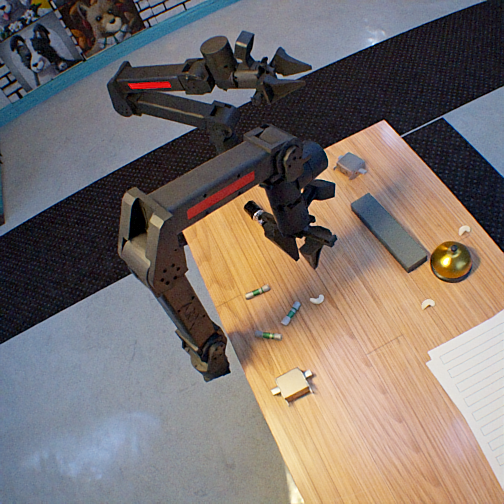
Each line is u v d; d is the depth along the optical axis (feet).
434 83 8.126
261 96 3.079
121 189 8.627
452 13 9.084
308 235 2.697
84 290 7.653
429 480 2.440
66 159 9.541
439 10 9.236
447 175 7.071
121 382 6.658
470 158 7.125
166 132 9.140
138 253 2.062
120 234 2.110
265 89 3.050
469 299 2.911
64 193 9.009
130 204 1.995
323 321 3.090
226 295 3.365
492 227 6.445
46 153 9.849
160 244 1.935
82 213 8.575
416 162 3.547
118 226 8.176
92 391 6.692
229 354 6.487
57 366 7.051
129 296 7.381
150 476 5.863
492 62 8.083
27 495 6.069
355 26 9.517
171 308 2.315
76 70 10.823
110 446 6.197
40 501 5.985
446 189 3.361
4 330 7.661
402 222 3.315
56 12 9.561
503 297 2.855
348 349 2.953
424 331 2.886
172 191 2.038
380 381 2.801
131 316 7.184
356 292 3.135
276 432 2.799
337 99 8.464
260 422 5.908
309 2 10.397
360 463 2.588
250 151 2.240
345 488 2.536
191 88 3.384
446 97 7.888
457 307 2.906
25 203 9.186
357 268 3.222
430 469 2.469
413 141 7.559
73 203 8.779
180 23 11.010
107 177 8.897
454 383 2.662
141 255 2.052
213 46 3.074
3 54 9.649
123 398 6.523
